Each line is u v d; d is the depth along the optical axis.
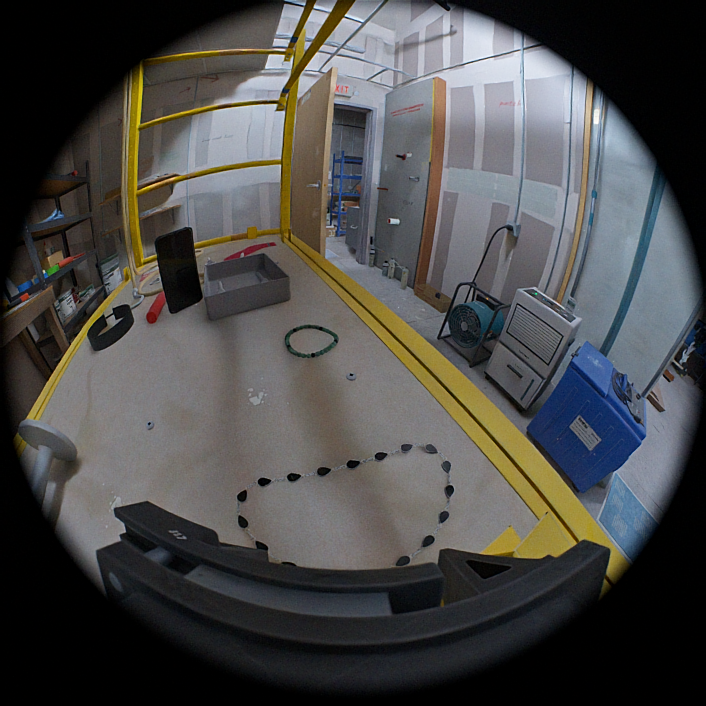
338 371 0.277
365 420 0.224
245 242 0.823
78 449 0.110
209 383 0.242
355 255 3.396
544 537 0.068
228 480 0.157
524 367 1.086
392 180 2.197
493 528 0.127
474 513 0.142
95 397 0.178
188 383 0.237
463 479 0.171
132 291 0.468
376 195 2.553
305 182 1.728
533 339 1.006
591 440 0.613
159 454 0.156
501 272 1.556
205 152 1.429
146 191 0.526
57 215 0.435
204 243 0.807
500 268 1.554
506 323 1.158
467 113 1.123
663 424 0.725
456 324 1.654
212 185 1.700
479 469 0.177
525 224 1.221
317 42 0.198
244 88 1.096
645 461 0.560
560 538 0.063
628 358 0.704
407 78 1.344
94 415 0.157
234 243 0.821
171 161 1.282
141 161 1.062
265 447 0.190
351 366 0.285
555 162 0.758
